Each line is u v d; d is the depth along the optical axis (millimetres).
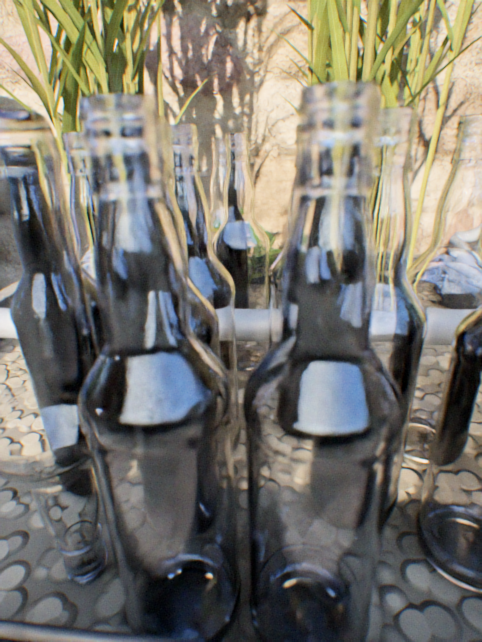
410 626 249
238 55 818
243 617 256
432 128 829
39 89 596
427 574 279
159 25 535
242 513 330
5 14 853
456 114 821
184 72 835
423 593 267
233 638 245
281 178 903
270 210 931
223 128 887
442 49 507
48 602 269
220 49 810
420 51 610
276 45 803
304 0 788
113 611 262
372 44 452
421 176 884
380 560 289
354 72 469
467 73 803
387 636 244
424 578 276
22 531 320
